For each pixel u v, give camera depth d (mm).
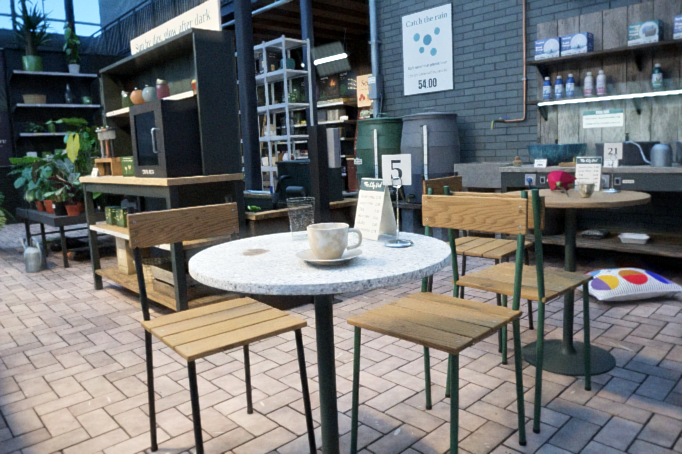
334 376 1217
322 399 1219
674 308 2798
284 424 1801
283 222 3062
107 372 2299
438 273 3856
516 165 3871
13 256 5331
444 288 3441
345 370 2228
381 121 4910
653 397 1848
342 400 1960
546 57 3980
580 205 1866
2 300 3598
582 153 3798
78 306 3375
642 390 1905
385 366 2249
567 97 3853
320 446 1655
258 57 6835
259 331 1439
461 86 4799
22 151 8281
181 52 3130
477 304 1593
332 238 995
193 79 3140
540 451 1564
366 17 8270
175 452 1648
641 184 3190
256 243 1300
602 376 2040
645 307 2844
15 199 8305
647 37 3437
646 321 2625
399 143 4963
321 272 961
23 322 3072
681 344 2306
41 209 5388
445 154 4511
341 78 10373
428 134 4490
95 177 3415
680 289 2895
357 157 5091
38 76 8224
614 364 2124
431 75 5016
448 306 1600
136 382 2185
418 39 5072
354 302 3225
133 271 3549
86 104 8605
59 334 2835
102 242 6017
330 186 3423
